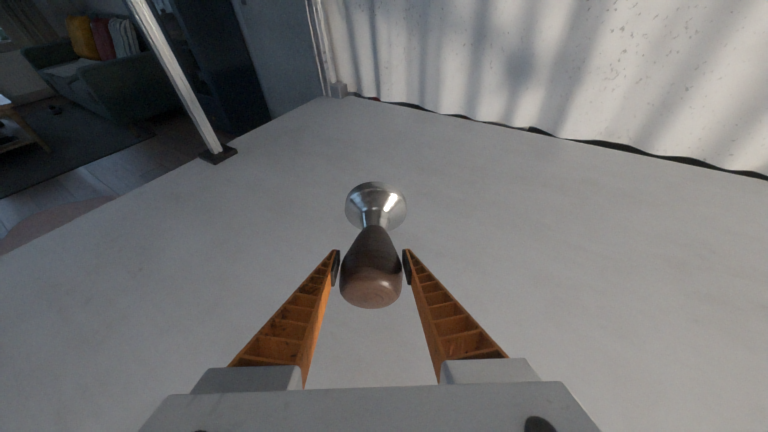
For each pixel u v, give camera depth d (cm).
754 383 25.8
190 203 50.1
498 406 6.2
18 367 30.6
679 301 31.9
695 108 46.7
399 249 39.7
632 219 41.5
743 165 47.8
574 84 53.0
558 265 36.3
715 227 39.5
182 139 248.0
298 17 161.4
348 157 58.6
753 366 26.8
